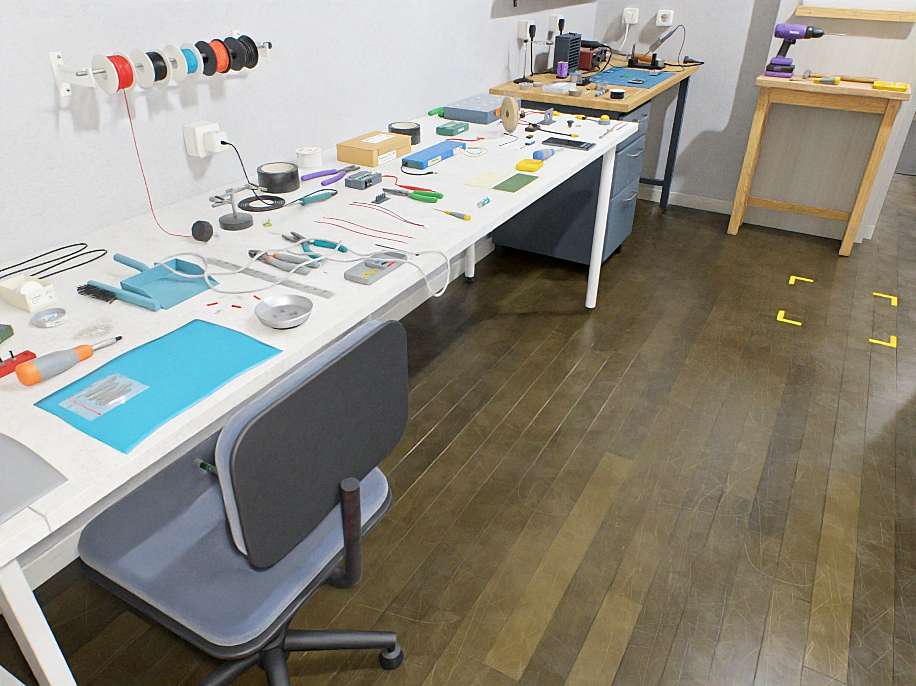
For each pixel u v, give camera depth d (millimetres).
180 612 949
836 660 1399
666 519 1737
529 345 2480
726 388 2256
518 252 3226
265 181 1637
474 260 2888
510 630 1450
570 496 1805
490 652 1404
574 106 2659
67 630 1436
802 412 2145
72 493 752
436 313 2685
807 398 2212
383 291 1196
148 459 825
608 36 3629
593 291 2644
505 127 2196
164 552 1031
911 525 1730
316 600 1509
